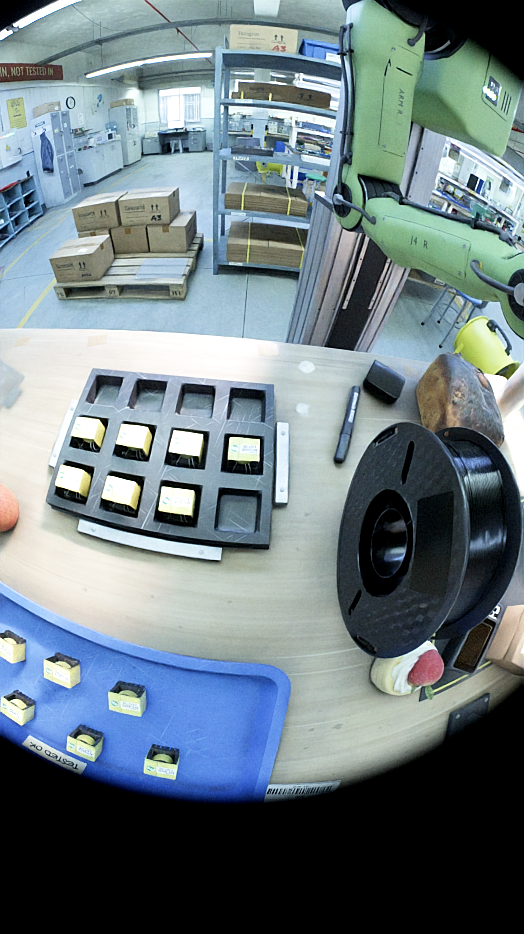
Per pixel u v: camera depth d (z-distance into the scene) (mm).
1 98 1360
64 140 2794
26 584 206
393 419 362
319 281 594
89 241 1650
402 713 104
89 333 447
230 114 5609
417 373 417
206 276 1942
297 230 1949
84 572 232
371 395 387
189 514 253
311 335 743
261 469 304
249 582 242
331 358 427
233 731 119
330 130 5774
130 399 347
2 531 240
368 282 606
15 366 401
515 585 172
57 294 1754
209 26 1894
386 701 124
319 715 128
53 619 168
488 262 134
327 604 222
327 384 396
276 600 229
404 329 1710
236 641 199
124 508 269
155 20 1475
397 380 374
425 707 99
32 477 292
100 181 4357
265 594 233
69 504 259
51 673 122
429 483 141
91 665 159
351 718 117
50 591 209
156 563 250
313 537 271
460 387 286
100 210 1652
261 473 296
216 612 220
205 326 1623
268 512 269
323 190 3269
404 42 85
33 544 240
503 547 92
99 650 174
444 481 126
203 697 150
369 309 680
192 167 4663
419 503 146
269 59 761
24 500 272
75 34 1268
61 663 139
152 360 414
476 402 269
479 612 85
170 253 1908
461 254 160
